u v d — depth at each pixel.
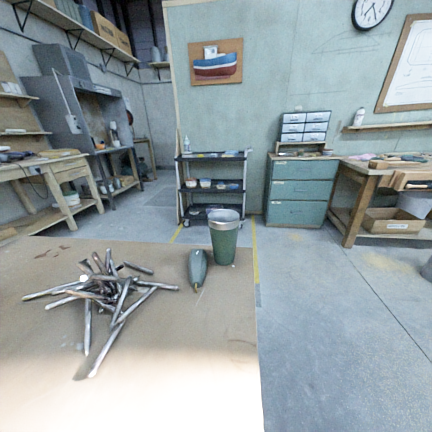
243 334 0.369
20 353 0.359
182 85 2.088
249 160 2.357
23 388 0.312
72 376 0.321
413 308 1.295
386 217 2.038
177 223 2.447
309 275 1.584
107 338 0.373
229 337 0.365
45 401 0.296
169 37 1.920
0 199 2.128
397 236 1.778
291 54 1.849
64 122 2.446
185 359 0.334
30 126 2.371
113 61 3.785
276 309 1.307
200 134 2.296
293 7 1.713
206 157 1.943
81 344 0.365
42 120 2.476
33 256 0.625
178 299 0.449
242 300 0.440
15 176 1.794
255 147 2.277
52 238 0.724
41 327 0.402
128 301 0.449
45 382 0.317
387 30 1.705
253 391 0.292
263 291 1.451
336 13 1.697
